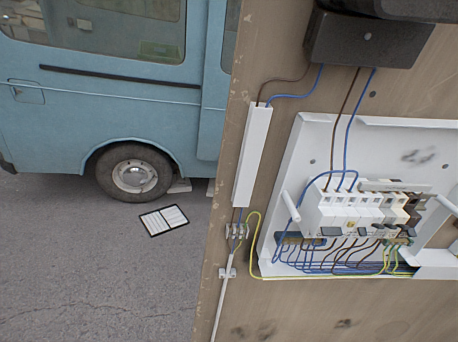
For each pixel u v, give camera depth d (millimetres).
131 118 1859
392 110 388
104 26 2746
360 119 375
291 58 326
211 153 2051
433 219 522
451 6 223
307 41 308
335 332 756
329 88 355
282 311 661
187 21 1615
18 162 1942
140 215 2194
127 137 1926
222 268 535
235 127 366
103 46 2835
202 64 1737
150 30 2809
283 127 377
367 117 382
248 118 359
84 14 2678
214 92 1791
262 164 408
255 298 614
